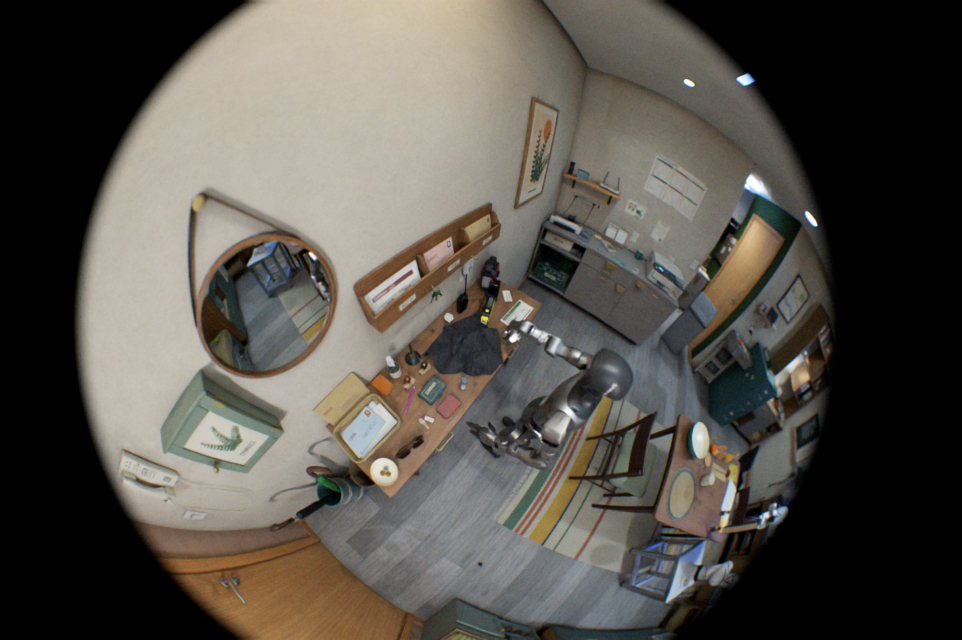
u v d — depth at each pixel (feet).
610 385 1.386
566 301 7.749
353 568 2.553
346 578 2.146
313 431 2.382
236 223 0.781
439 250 2.700
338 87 0.720
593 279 6.230
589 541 2.953
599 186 4.991
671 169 3.188
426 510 3.786
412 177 1.765
